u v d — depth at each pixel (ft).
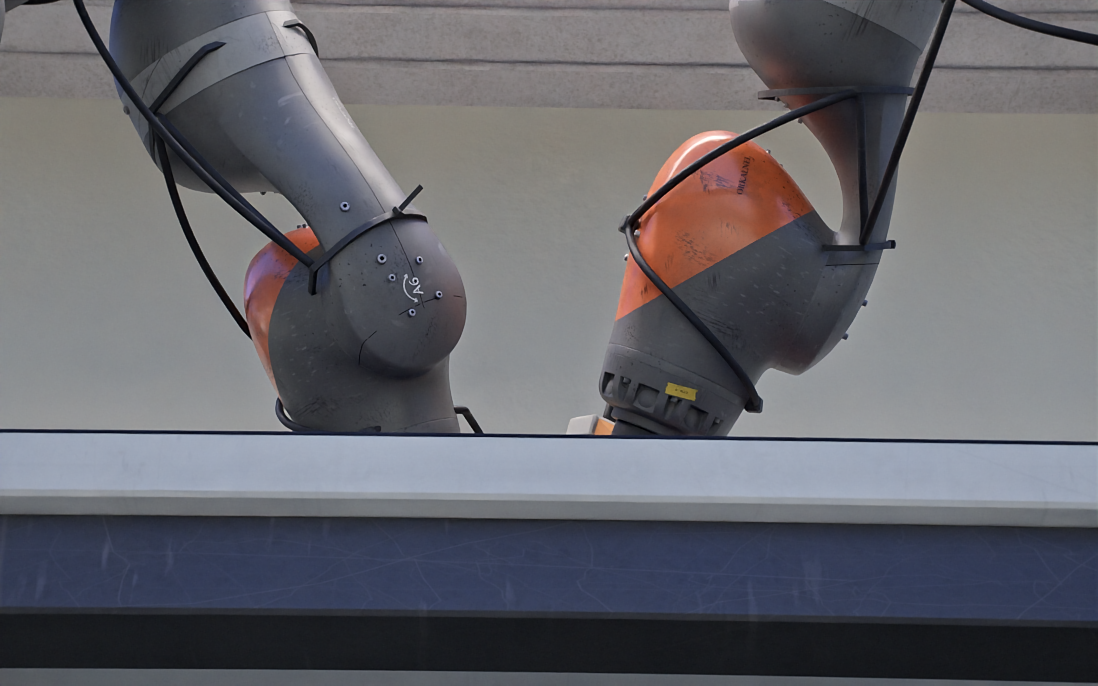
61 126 8.726
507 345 7.911
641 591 1.873
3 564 1.898
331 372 4.070
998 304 8.071
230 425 7.636
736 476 1.922
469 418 4.316
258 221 3.979
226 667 1.943
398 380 4.085
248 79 4.118
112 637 1.900
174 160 4.176
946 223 8.370
